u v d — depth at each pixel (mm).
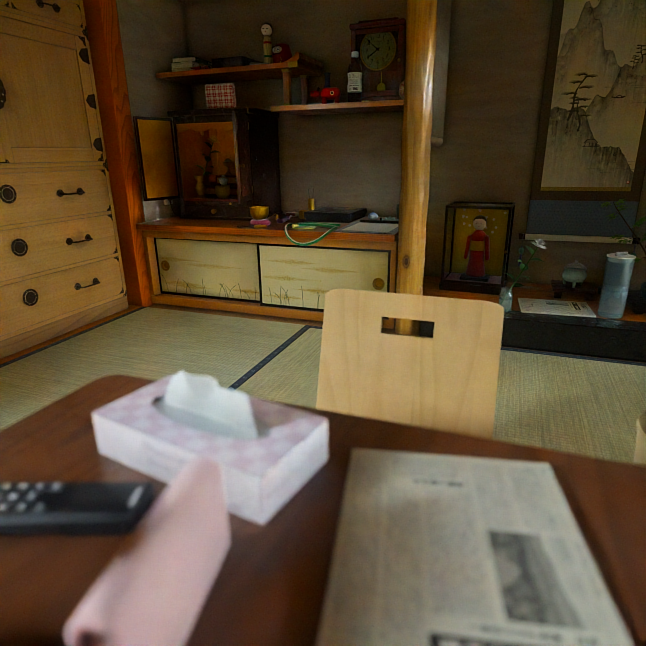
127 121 2327
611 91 2055
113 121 2269
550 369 1749
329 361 1078
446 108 2316
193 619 340
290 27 2452
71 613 354
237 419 496
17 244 1916
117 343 2053
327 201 2667
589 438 1327
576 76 2082
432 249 2547
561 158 2195
